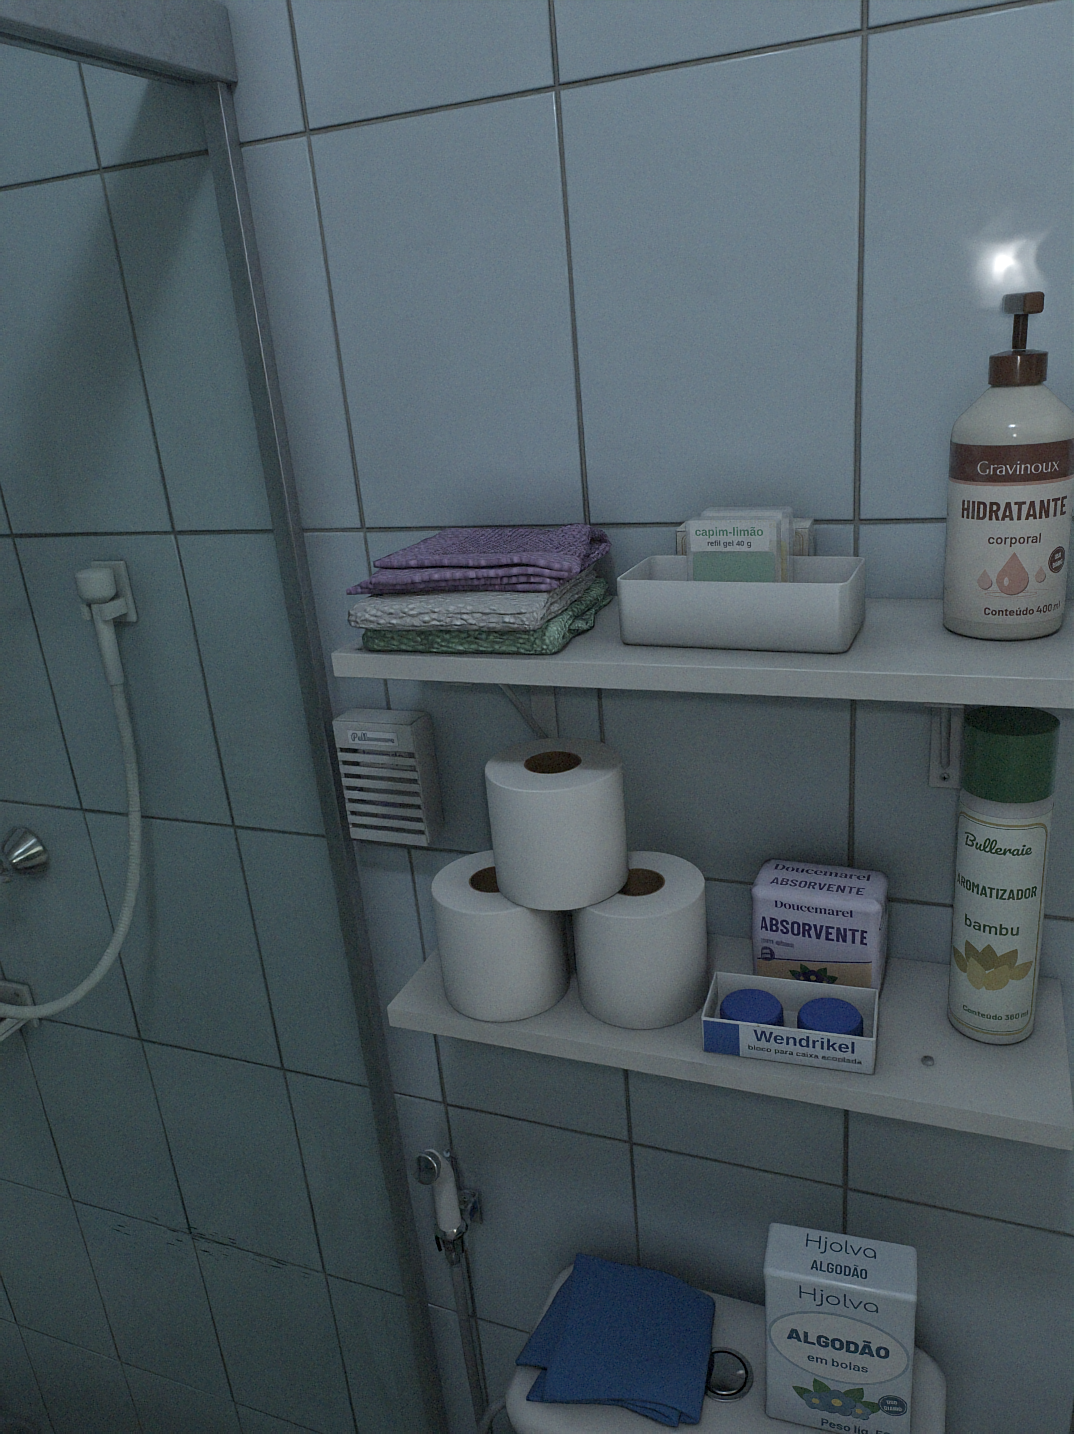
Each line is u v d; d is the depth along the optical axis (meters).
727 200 0.716
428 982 0.889
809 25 0.664
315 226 0.831
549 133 0.743
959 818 0.726
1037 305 0.572
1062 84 0.628
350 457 0.891
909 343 0.706
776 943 0.818
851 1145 0.946
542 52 0.726
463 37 0.742
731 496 0.784
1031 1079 0.719
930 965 0.850
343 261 0.832
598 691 0.883
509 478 0.844
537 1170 1.101
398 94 0.772
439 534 0.822
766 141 0.695
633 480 0.807
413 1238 1.200
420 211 0.796
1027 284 0.669
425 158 0.781
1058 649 0.628
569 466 0.822
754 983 0.808
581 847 0.774
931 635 0.675
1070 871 0.788
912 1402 0.923
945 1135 0.907
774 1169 0.987
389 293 0.827
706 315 0.747
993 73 0.638
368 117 0.785
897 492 0.741
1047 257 0.660
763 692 0.649
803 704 0.820
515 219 0.772
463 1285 1.139
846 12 0.655
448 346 0.825
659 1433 0.916
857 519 0.759
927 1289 0.970
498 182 0.768
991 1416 0.994
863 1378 0.870
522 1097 1.073
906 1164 0.931
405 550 0.773
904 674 0.614
